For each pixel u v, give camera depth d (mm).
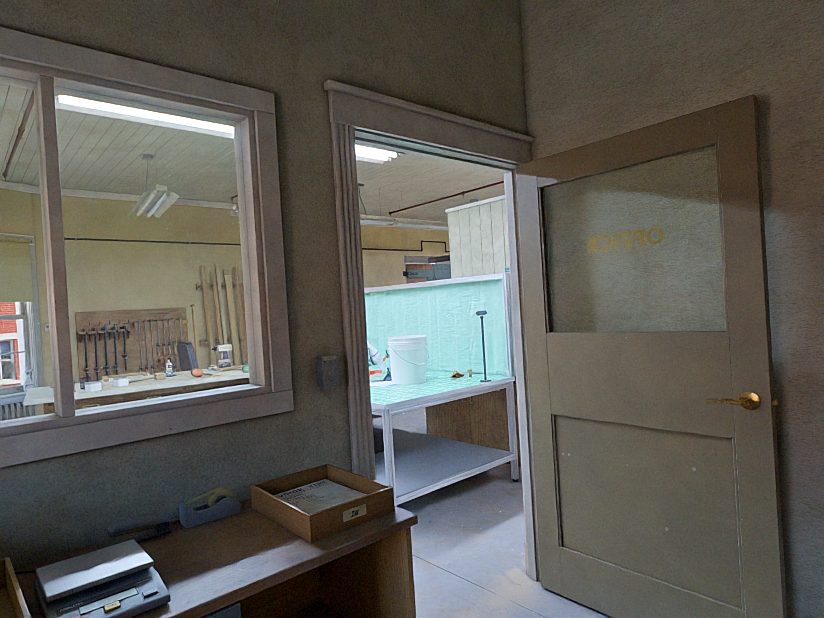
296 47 1761
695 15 2014
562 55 2445
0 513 1205
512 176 2598
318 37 1820
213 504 1426
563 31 2435
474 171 7196
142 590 1002
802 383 1819
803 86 1776
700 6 2000
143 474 1405
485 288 4268
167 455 1447
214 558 1184
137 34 1435
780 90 1825
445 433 4974
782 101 1822
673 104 2090
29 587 1102
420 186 7898
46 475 1265
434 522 3396
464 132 2271
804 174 1786
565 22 2425
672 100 2092
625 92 2232
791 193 1816
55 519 1273
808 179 1778
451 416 4903
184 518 1365
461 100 2296
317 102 1808
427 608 2435
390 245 10395
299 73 1765
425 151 2210
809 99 1766
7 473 1216
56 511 1275
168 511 1443
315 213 1787
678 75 2071
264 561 1154
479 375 4241
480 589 2568
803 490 1833
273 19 1709
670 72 2093
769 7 1836
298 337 1727
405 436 4757
